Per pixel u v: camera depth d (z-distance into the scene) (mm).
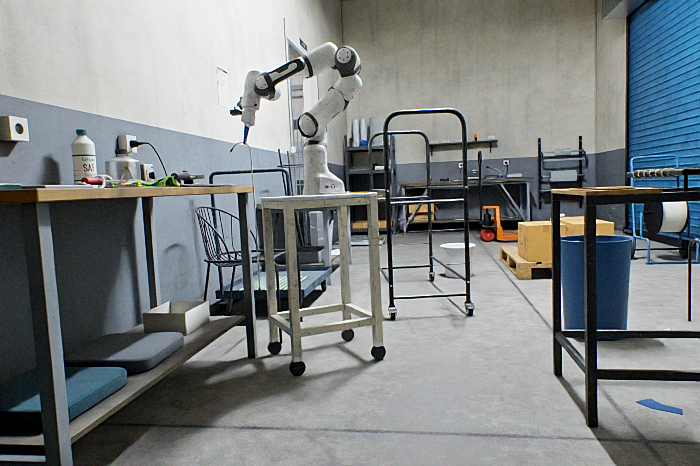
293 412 1944
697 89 5318
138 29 2732
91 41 2349
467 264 3226
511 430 1730
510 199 8328
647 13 6466
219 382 2288
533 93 8843
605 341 2615
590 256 1678
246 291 2570
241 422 1881
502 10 8797
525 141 8936
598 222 4275
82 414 1486
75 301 2189
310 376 2307
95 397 1534
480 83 8962
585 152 8513
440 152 9177
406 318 3231
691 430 1685
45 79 2062
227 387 2225
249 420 1894
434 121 9142
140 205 2692
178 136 3121
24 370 1913
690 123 5474
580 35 8645
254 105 2489
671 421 1750
